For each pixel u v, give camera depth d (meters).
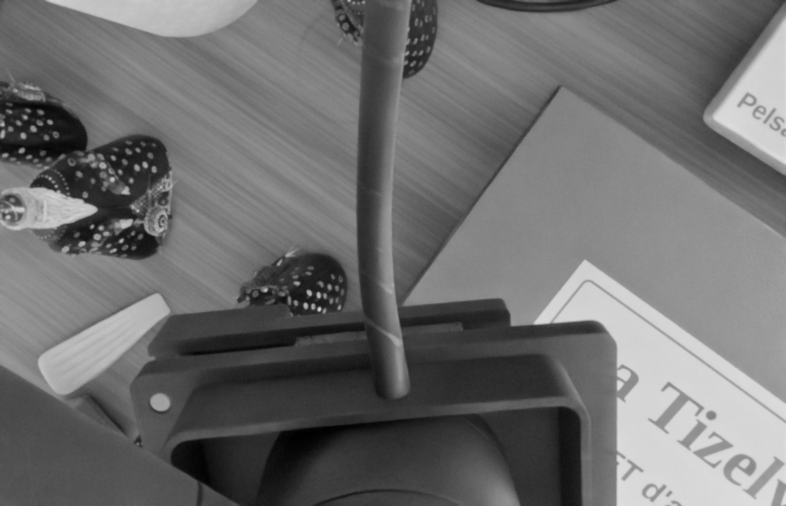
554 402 0.133
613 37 0.325
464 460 0.129
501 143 0.342
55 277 0.407
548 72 0.333
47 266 0.407
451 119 0.346
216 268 0.384
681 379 0.303
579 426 0.135
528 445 0.156
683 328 0.300
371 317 0.138
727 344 0.298
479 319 0.165
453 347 0.148
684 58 0.320
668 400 0.306
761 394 0.297
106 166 0.331
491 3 0.331
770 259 0.289
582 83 0.331
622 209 0.299
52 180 0.311
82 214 0.321
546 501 0.161
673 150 0.326
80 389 0.414
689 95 0.322
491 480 0.130
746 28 0.313
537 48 0.333
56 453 0.070
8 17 0.390
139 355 0.402
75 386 0.396
